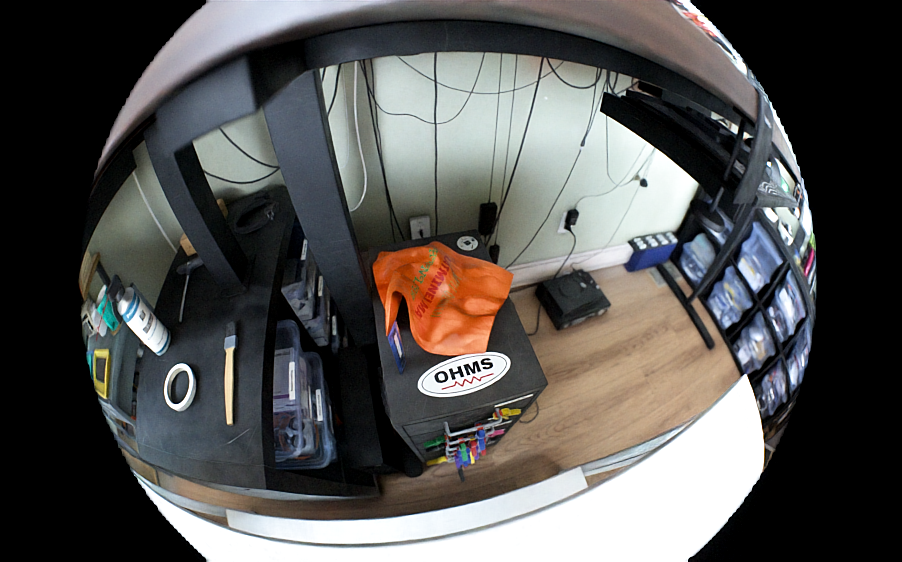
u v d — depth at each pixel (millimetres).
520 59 681
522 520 195
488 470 927
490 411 524
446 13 108
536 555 168
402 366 495
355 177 865
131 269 738
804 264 563
